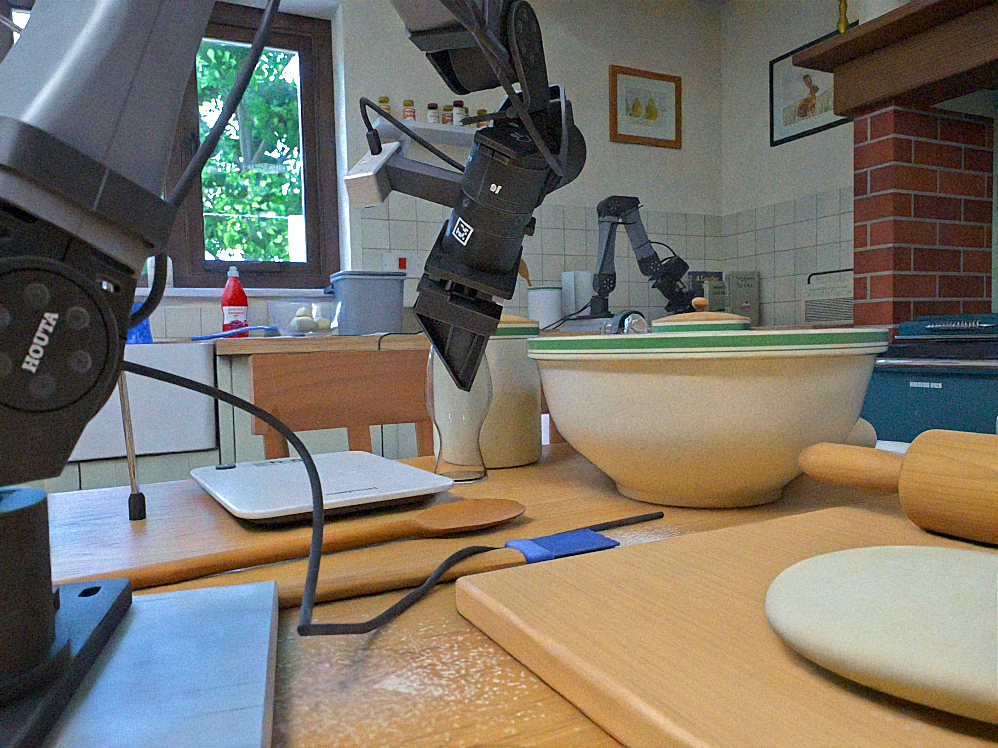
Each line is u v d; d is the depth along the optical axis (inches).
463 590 13.03
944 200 82.44
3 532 8.32
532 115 22.66
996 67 69.25
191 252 95.76
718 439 19.00
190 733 8.25
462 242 22.33
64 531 20.34
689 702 8.59
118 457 66.94
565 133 22.42
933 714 8.21
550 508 21.57
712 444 19.10
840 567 9.68
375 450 77.42
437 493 24.11
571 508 21.51
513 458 28.36
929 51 72.80
